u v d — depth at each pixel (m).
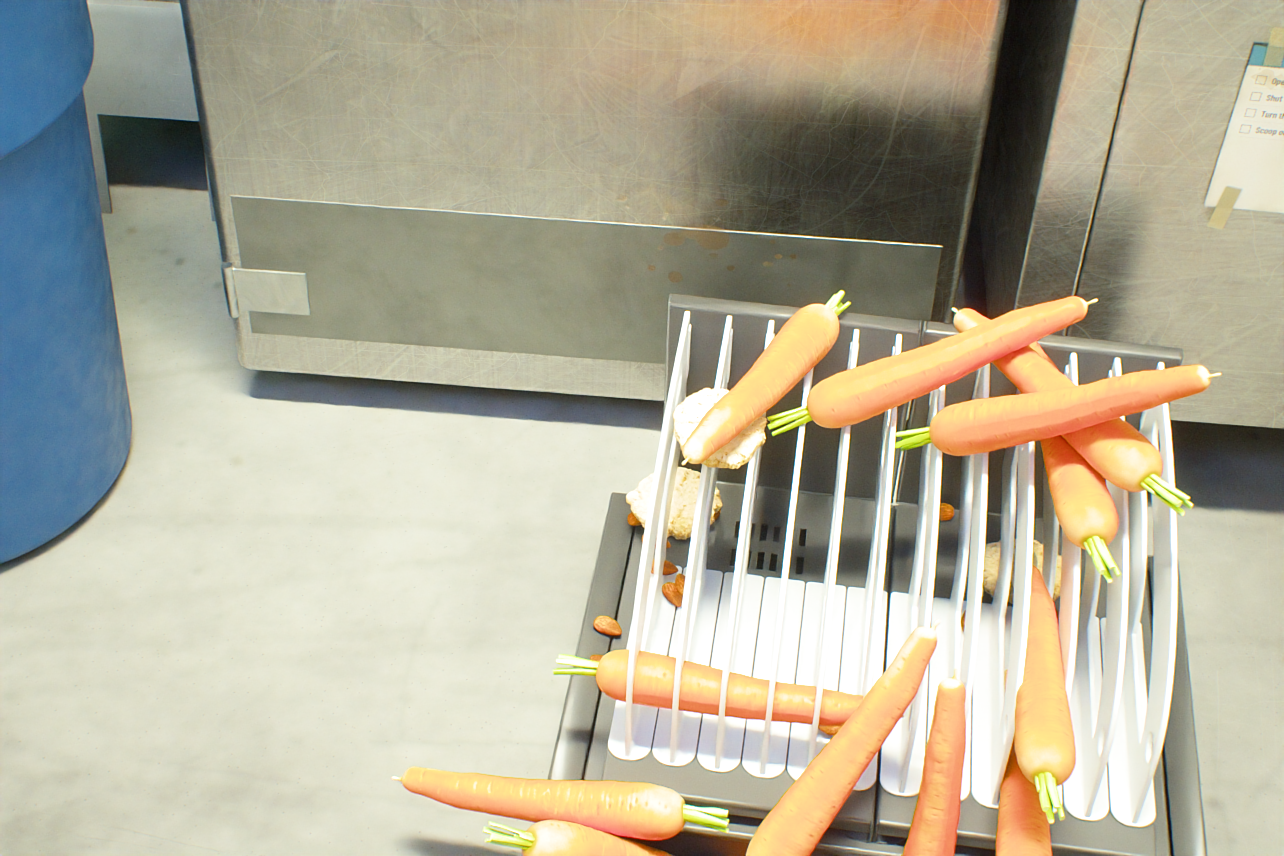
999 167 1.576
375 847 1.313
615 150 1.433
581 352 1.575
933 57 1.352
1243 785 1.370
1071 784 1.239
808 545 1.403
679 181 1.447
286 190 1.488
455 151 1.447
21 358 1.385
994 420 1.189
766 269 1.497
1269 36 1.249
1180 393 1.117
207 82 1.425
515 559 1.524
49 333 1.400
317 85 1.418
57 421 1.451
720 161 1.431
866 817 1.219
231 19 1.385
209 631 1.460
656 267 1.506
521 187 1.465
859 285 1.499
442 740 1.385
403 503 1.570
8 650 1.441
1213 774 1.377
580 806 1.208
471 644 1.455
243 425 1.638
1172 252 1.377
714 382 1.384
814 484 1.440
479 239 1.503
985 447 1.204
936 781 1.169
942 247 1.466
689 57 1.371
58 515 1.503
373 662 1.440
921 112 1.384
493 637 1.461
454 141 1.441
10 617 1.466
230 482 1.584
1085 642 1.296
